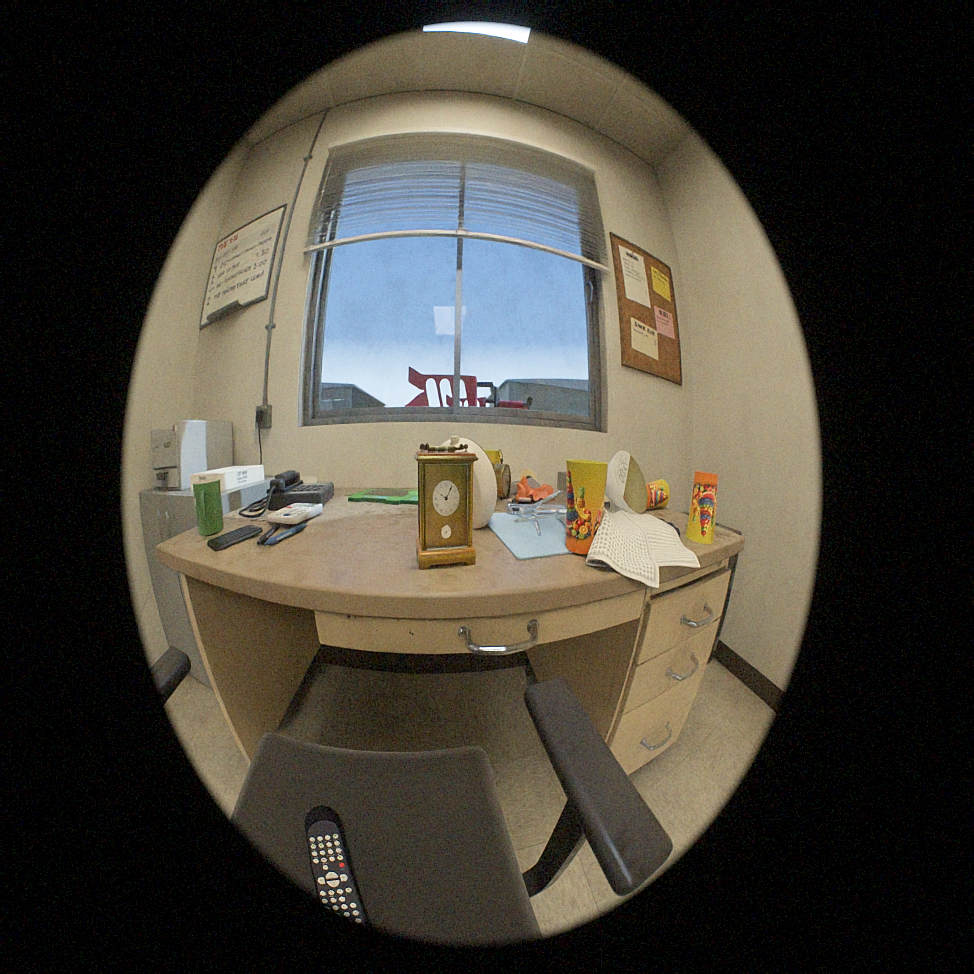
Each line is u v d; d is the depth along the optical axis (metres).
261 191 0.735
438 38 0.438
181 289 0.549
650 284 1.059
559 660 0.768
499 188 0.903
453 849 0.206
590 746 0.180
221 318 0.811
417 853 0.195
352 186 0.819
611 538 0.381
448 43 0.476
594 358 1.148
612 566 0.352
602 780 0.144
